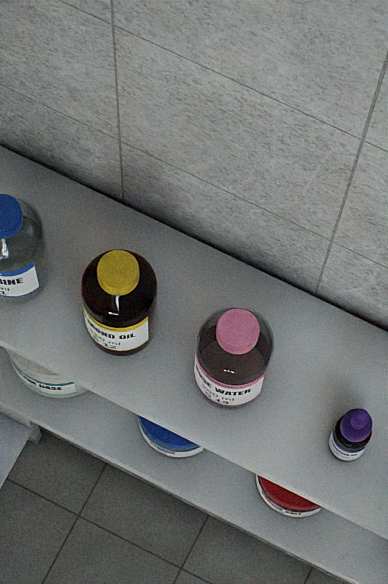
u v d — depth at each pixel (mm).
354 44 939
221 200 1277
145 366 1340
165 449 1551
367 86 979
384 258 1219
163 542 2561
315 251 1278
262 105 1078
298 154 1123
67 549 2555
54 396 1597
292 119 1075
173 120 1177
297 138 1099
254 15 968
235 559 2553
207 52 1046
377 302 1314
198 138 1185
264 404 1330
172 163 1257
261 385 1286
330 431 1322
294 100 1047
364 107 1007
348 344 1348
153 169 1289
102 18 1077
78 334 1349
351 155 1081
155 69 1111
